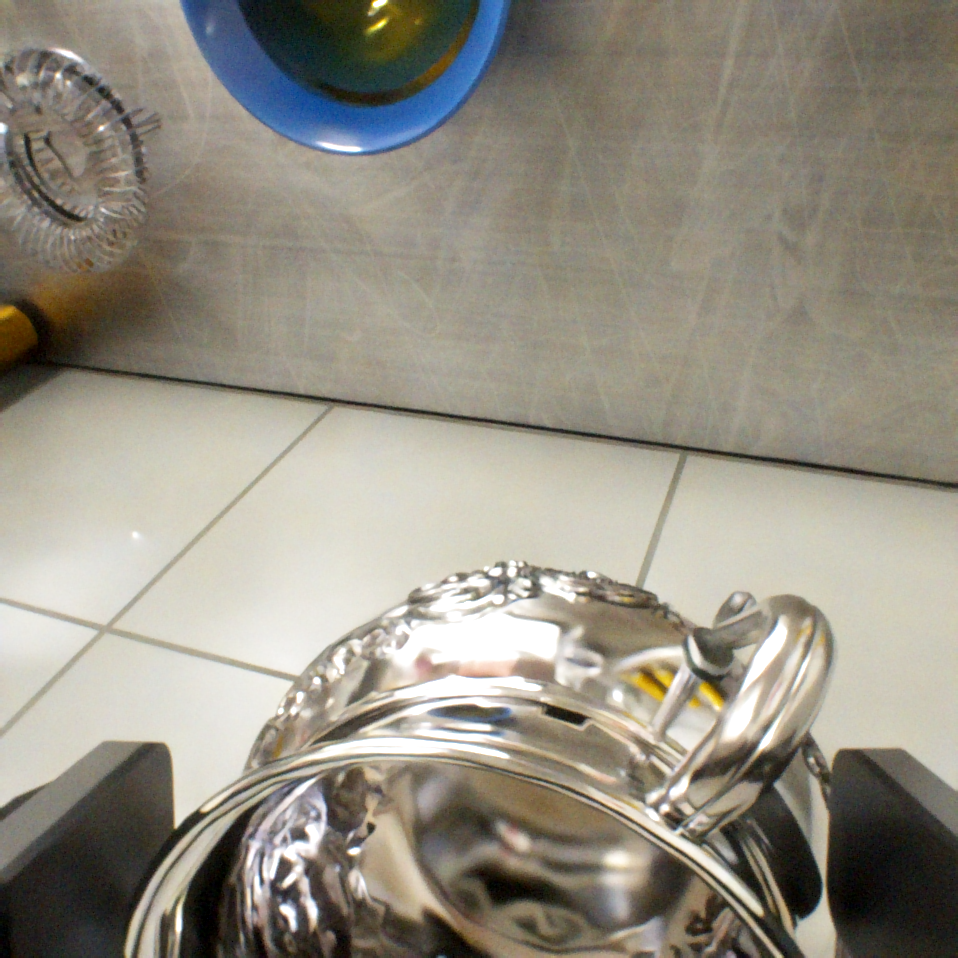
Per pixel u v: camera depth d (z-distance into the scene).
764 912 0.075
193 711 0.245
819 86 0.262
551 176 0.306
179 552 0.307
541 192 0.311
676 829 0.076
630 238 0.308
